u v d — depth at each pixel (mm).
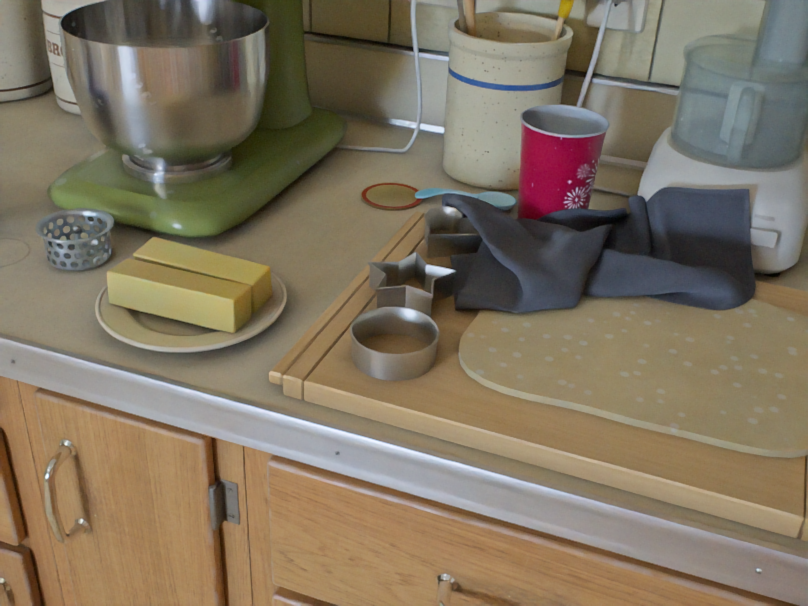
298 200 1022
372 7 1180
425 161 1134
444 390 702
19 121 1189
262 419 705
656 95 1099
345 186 1060
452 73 1037
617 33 1090
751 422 674
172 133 895
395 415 686
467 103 1029
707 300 817
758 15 1029
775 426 672
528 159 929
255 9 982
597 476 644
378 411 690
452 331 773
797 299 844
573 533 651
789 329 787
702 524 617
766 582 613
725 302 809
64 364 754
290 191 1042
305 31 1233
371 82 1219
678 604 673
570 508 642
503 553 710
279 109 1101
